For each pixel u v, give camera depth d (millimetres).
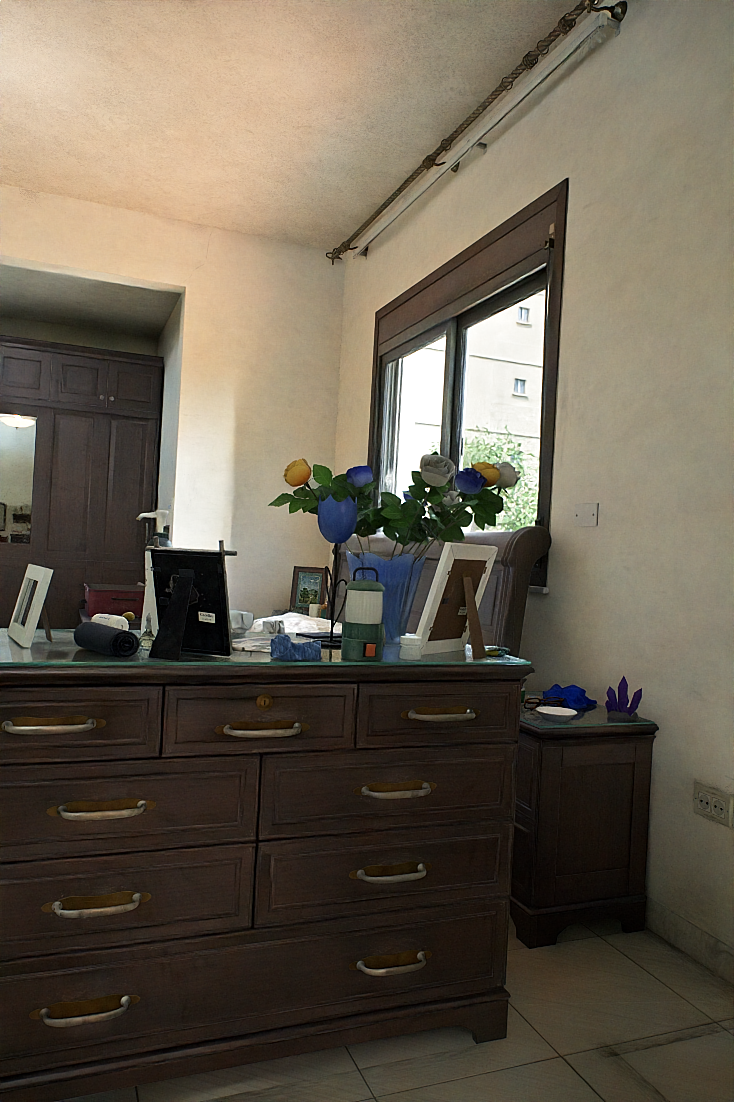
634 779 2139
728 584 1988
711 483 2057
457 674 1575
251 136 3560
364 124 3409
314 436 4843
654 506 2249
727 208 2053
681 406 2170
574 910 2070
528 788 2072
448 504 1925
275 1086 1456
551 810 2042
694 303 2144
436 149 3422
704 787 2016
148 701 1368
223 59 3006
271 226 4545
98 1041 1345
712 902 1985
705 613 2053
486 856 1621
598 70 2595
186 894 1397
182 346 4560
